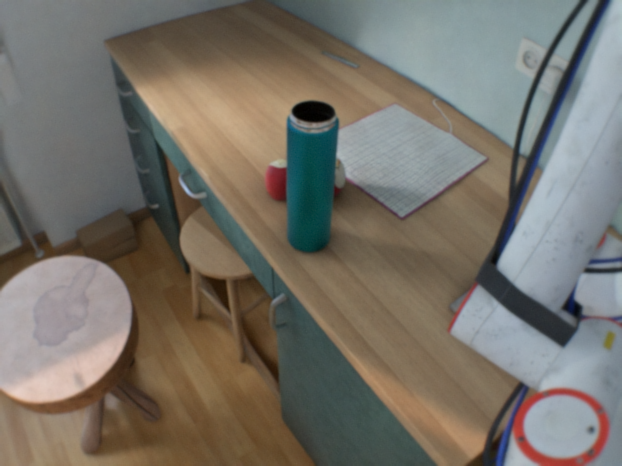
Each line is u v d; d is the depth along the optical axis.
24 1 1.166
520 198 0.434
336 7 1.365
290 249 0.791
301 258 0.778
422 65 1.178
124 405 1.428
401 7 1.143
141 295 1.749
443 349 0.663
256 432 1.397
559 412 0.310
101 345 1.038
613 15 0.302
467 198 0.894
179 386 1.495
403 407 0.599
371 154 0.973
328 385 0.839
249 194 0.883
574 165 0.336
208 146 0.987
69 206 1.760
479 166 0.968
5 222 1.619
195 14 1.554
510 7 0.869
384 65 1.278
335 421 0.899
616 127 0.308
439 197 0.893
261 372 1.502
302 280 0.747
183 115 1.072
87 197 1.790
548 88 0.832
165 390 1.481
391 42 1.237
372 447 0.781
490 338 0.399
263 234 0.813
